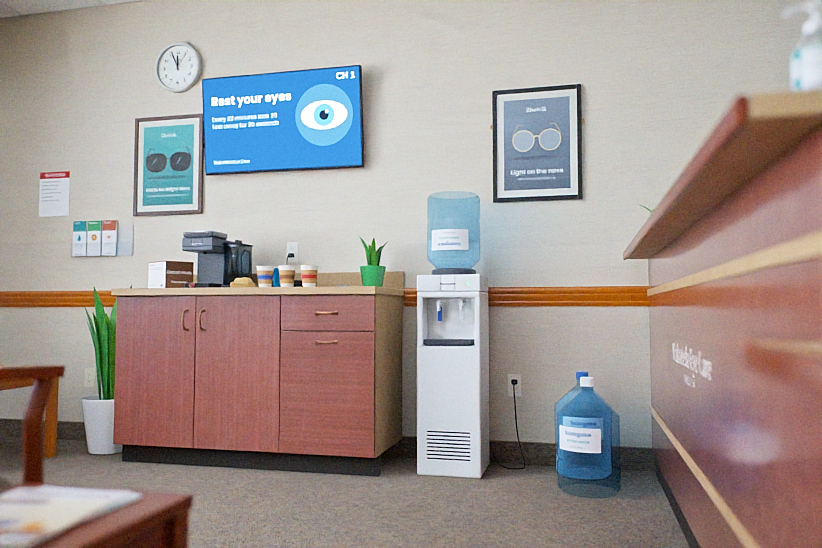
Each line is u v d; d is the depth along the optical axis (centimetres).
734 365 151.9
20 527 100.0
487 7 374.4
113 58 431.4
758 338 131.2
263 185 401.3
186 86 413.2
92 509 108.9
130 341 356.2
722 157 116.7
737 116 93.8
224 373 342.2
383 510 272.4
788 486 113.7
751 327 136.4
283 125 391.7
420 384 333.2
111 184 426.7
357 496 293.0
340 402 326.5
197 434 343.9
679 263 232.9
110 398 389.7
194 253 409.9
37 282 436.0
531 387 357.4
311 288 330.2
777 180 117.3
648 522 257.6
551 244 359.0
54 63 442.0
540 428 355.2
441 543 233.7
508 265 363.8
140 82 425.6
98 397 401.3
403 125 382.4
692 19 348.1
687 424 220.7
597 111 357.0
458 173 373.2
